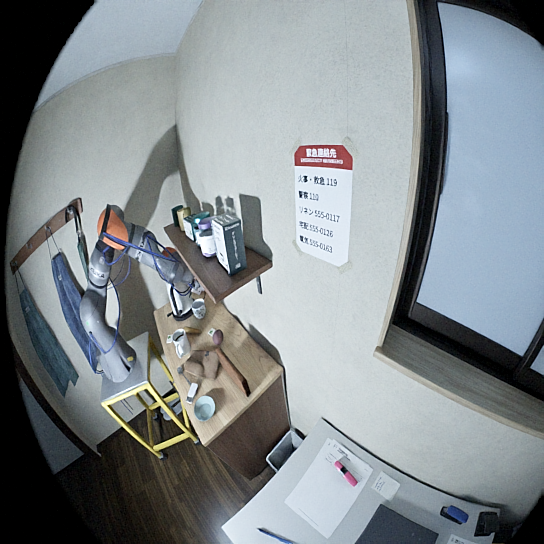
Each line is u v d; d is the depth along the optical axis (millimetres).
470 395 247
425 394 339
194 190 903
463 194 267
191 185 921
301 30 247
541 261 149
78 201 472
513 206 186
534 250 162
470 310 315
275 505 425
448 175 278
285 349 720
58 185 305
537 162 109
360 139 281
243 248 515
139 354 780
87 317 436
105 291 569
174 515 541
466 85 175
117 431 806
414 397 364
